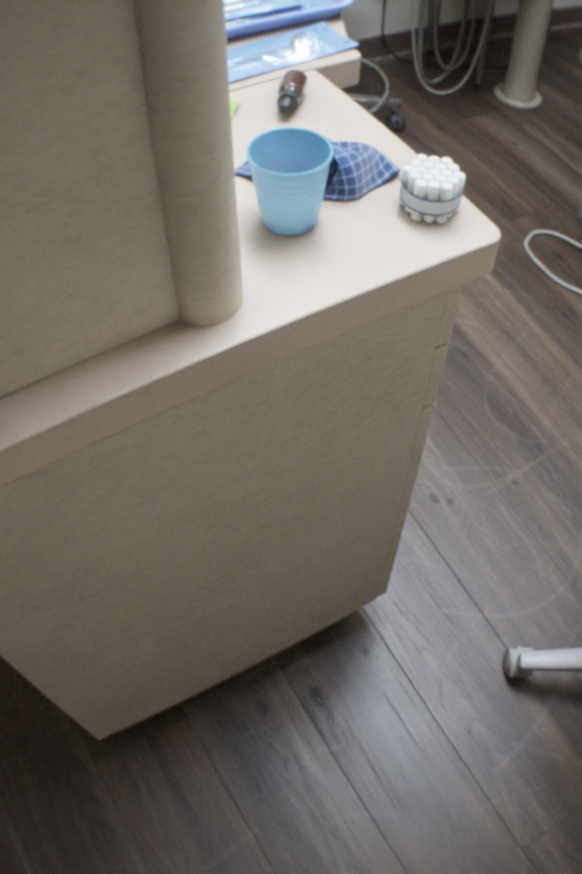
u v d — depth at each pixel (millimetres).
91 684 894
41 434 490
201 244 472
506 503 1451
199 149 411
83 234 436
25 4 303
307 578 982
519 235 1879
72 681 859
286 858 1091
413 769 1174
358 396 696
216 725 1214
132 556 705
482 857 1087
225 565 824
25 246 419
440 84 2302
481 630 1310
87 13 325
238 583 880
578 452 1516
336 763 1181
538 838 1101
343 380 662
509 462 1502
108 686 927
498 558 1387
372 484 861
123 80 368
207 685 1123
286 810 1136
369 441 776
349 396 688
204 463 648
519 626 1313
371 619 1322
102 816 1119
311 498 807
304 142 568
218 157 424
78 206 418
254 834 1113
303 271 568
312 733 1209
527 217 1922
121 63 359
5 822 1100
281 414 652
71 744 1185
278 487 750
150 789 1149
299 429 686
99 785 1148
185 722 1215
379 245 585
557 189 1999
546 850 1088
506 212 1930
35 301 455
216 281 504
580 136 2166
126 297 496
